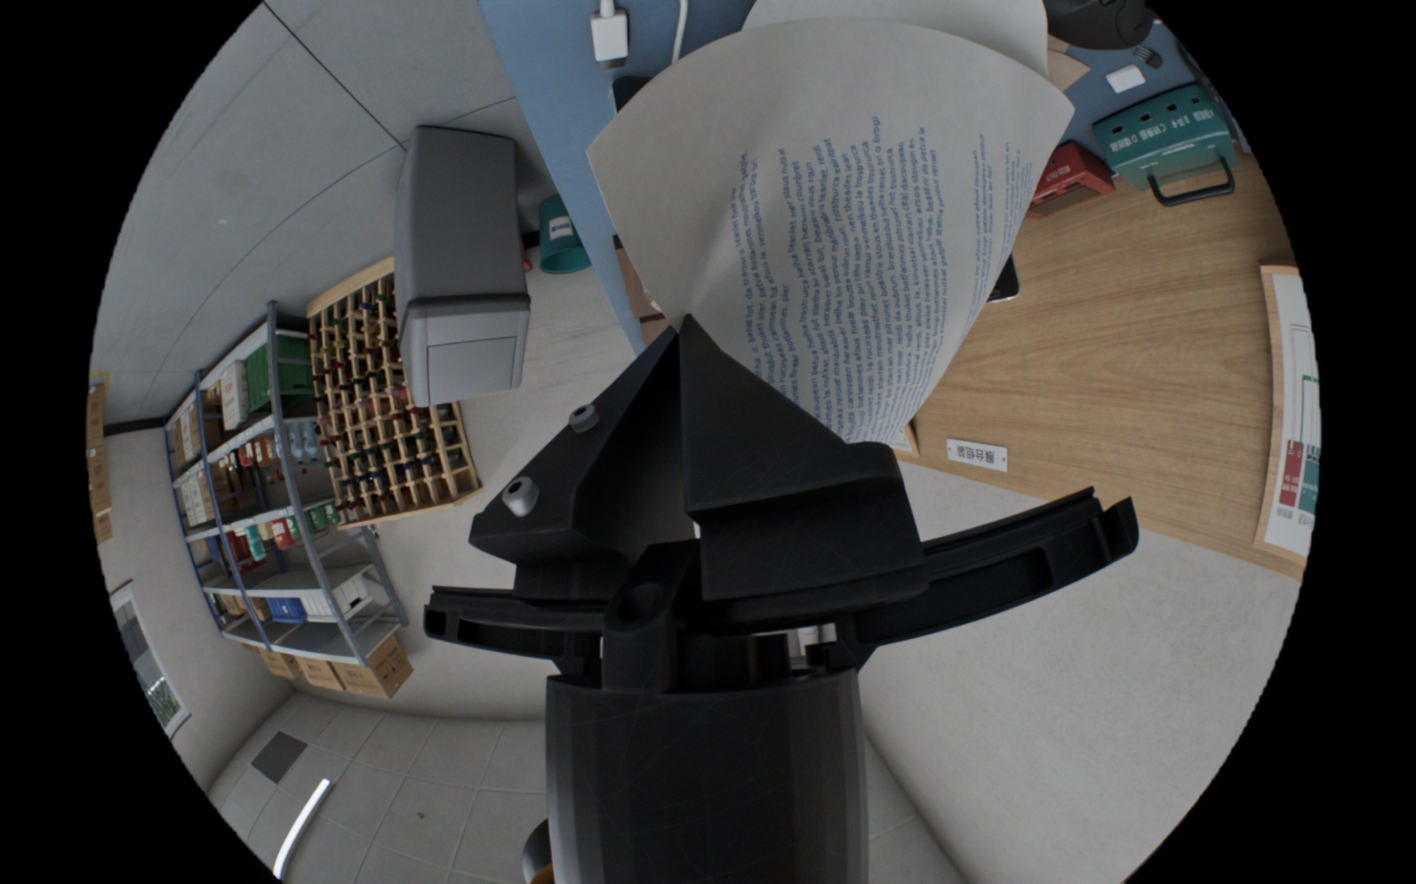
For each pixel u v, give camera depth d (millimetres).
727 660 53
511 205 881
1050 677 409
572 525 51
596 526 57
